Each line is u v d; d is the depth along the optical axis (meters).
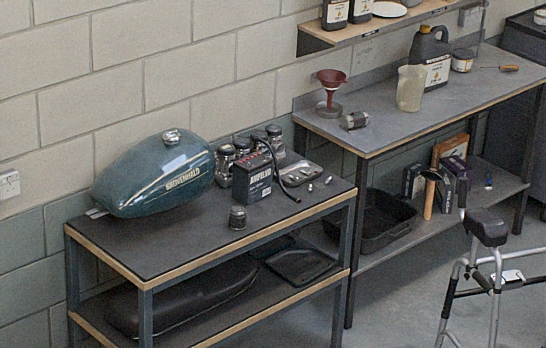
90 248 4.114
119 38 4.063
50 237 4.214
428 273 5.481
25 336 4.328
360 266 4.965
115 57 4.084
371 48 5.073
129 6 4.036
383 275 5.447
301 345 4.955
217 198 4.401
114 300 4.259
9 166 3.955
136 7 4.060
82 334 4.535
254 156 4.380
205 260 4.082
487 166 5.802
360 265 4.972
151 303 3.978
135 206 4.007
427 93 5.101
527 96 5.700
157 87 4.284
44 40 3.843
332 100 4.991
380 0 4.947
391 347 4.974
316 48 4.633
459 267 4.073
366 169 4.680
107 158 4.251
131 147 4.192
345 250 4.665
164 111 4.357
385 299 5.280
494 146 5.959
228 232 4.196
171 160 4.088
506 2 5.665
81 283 4.420
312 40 4.636
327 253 5.040
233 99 4.594
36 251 4.196
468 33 5.547
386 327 5.096
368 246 5.007
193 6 4.247
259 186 4.374
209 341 4.284
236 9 4.404
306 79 4.853
